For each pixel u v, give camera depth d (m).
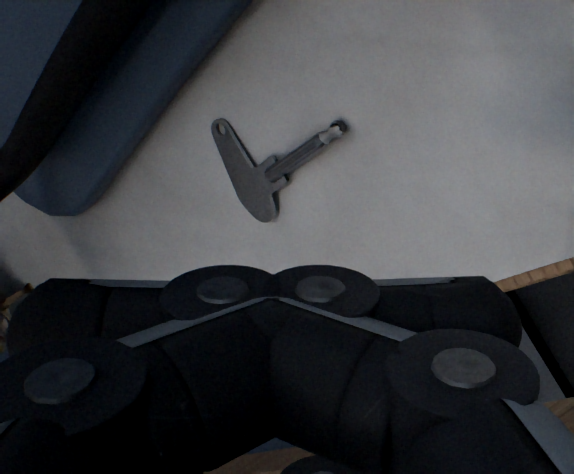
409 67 0.182
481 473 0.056
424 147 0.197
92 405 0.053
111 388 0.055
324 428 0.068
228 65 0.206
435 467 0.059
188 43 0.191
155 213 0.269
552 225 0.197
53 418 0.050
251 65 0.202
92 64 0.191
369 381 0.067
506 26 0.165
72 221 0.303
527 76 0.171
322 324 0.072
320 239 0.238
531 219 0.198
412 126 0.194
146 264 0.296
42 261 0.343
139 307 0.071
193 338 0.065
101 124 0.231
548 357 1.235
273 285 0.080
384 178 0.210
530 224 0.199
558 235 0.198
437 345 0.073
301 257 0.248
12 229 0.337
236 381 0.065
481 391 0.066
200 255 0.273
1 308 0.355
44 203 0.283
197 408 0.062
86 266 0.323
